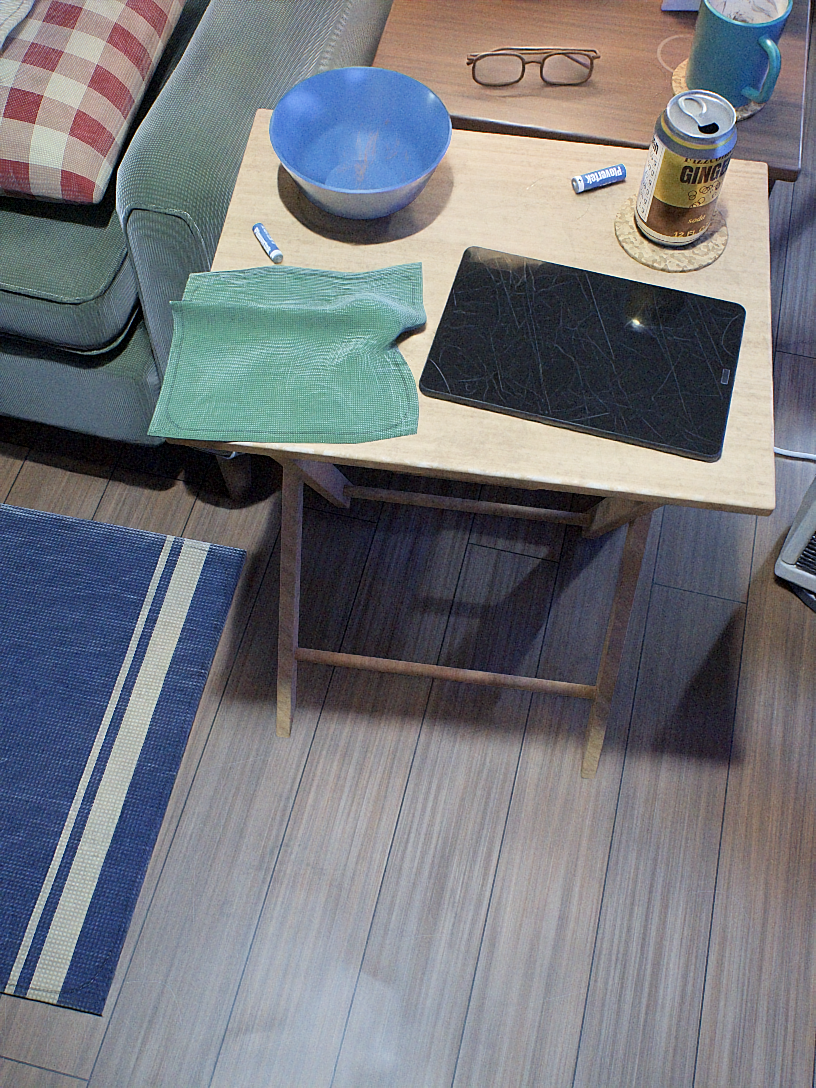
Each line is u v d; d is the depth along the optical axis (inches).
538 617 62.15
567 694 55.85
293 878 55.18
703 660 61.08
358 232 41.39
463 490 66.00
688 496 36.24
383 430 37.14
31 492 65.46
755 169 43.25
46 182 50.25
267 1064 51.20
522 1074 51.17
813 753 58.66
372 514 65.13
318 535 64.40
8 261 51.49
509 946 53.82
